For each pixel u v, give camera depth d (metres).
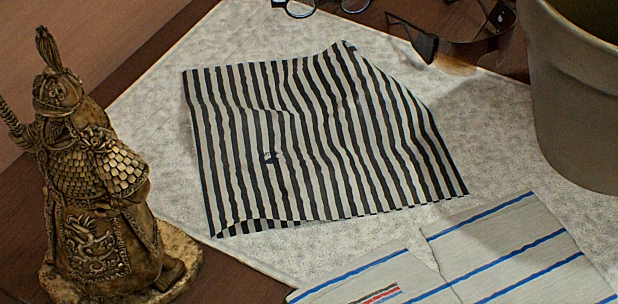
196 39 1.048
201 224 0.861
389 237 0.849
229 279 0.822
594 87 0.738
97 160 0.653
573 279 0.810
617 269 0.822
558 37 0.737
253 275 0.825
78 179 0.672
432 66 1.013
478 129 0.945
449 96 0.979
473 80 0.997
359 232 0.853
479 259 0.826
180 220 0.864
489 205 0.869
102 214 0.697
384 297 0.798
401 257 0.827
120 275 0.744
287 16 1.076
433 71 1.007
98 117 0.659
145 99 0.980
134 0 1.039
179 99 0.979
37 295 0.812
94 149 0.645
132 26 1.055
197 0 1.105
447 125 0.949
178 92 0.987
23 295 0.812
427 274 0.815
